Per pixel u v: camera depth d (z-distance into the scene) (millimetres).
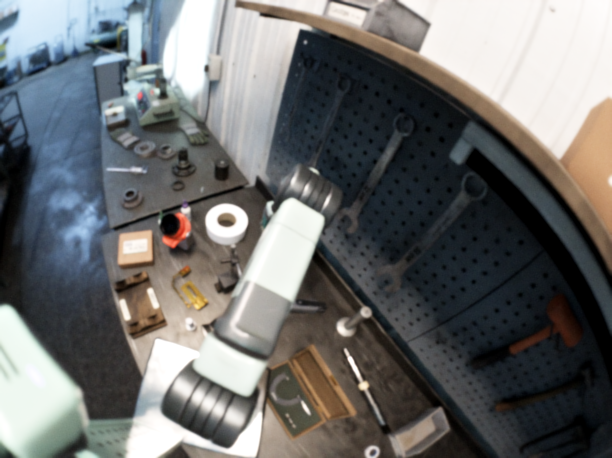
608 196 111
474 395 482
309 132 751
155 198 1011
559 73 212
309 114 724
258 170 1175
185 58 1639
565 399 215
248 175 1321
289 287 334
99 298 1341
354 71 543
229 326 285
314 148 758
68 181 1872
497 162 226
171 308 695
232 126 1304
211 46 1237
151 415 316
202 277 799
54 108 2654
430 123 445
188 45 1548
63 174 1904
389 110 512
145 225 864
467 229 447
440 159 455
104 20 4363
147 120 1331
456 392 539
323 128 638
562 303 250
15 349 55
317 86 657
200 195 1091
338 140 669
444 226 451
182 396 234
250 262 360
